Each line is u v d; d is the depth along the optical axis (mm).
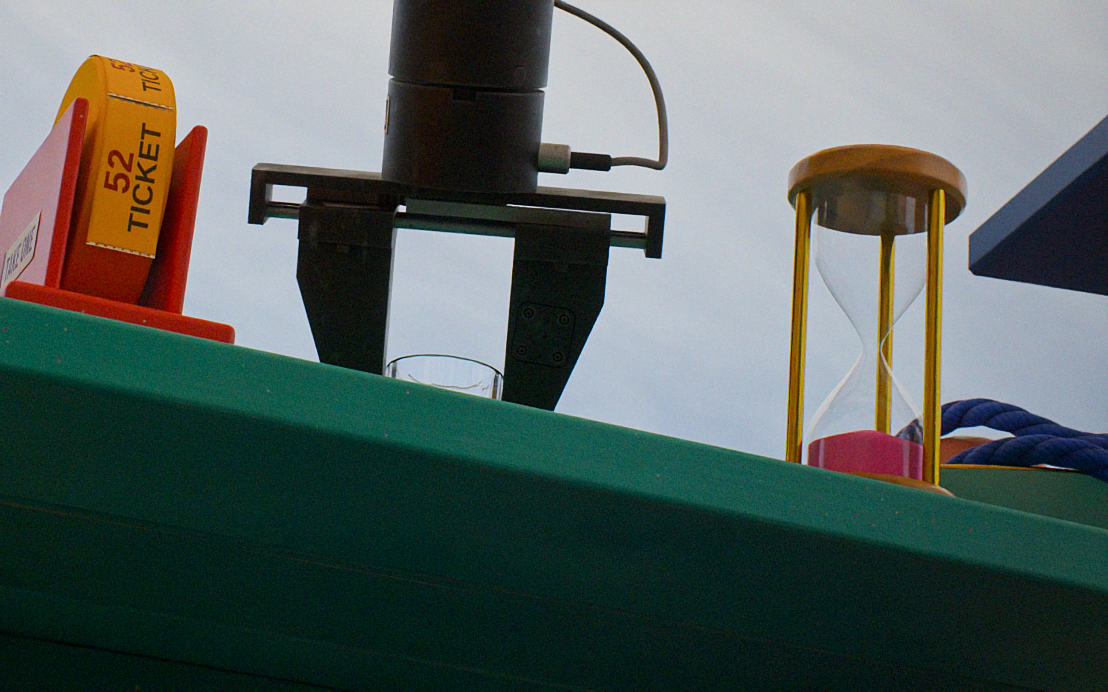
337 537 846
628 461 763
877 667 947
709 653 956
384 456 745
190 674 1085
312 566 890
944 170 877
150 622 1013
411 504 794
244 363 729
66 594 978
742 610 883
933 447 841
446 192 916
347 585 913
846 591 840
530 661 1007
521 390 921
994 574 798
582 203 914
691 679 1006
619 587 870
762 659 956
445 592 907
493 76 898
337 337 923
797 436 858
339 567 887
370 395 740
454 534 825
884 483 792
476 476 755
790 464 782
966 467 931
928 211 876
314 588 923
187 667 1085
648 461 765
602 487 757
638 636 941
